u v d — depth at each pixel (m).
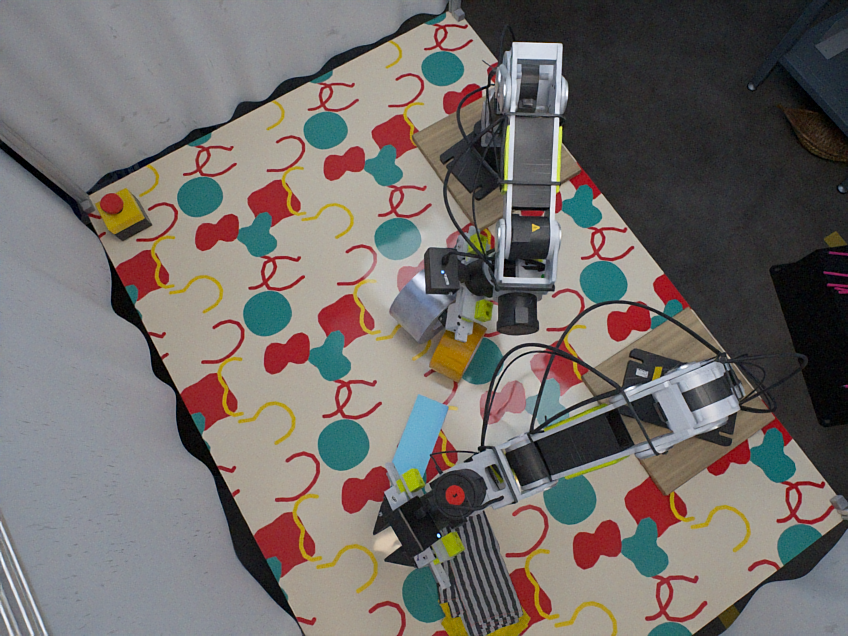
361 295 1.109
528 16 2.233
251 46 1.091
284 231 1.144
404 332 1.090
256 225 1.147
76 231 1.040
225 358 1.075
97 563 0.589
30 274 0.780
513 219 0.730
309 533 0.994
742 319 1.911
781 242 1.986
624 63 2.178
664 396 0.641
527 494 0.746
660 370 1.045
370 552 0.986
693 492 1.016
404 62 1.252
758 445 1.038
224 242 1.137
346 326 1.093
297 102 1.223
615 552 0.989
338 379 1.066
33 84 0.923
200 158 1.186
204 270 1.121
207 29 1.024
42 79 0.923
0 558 0.402
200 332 1.088
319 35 1.172
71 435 0.667
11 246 0.825
